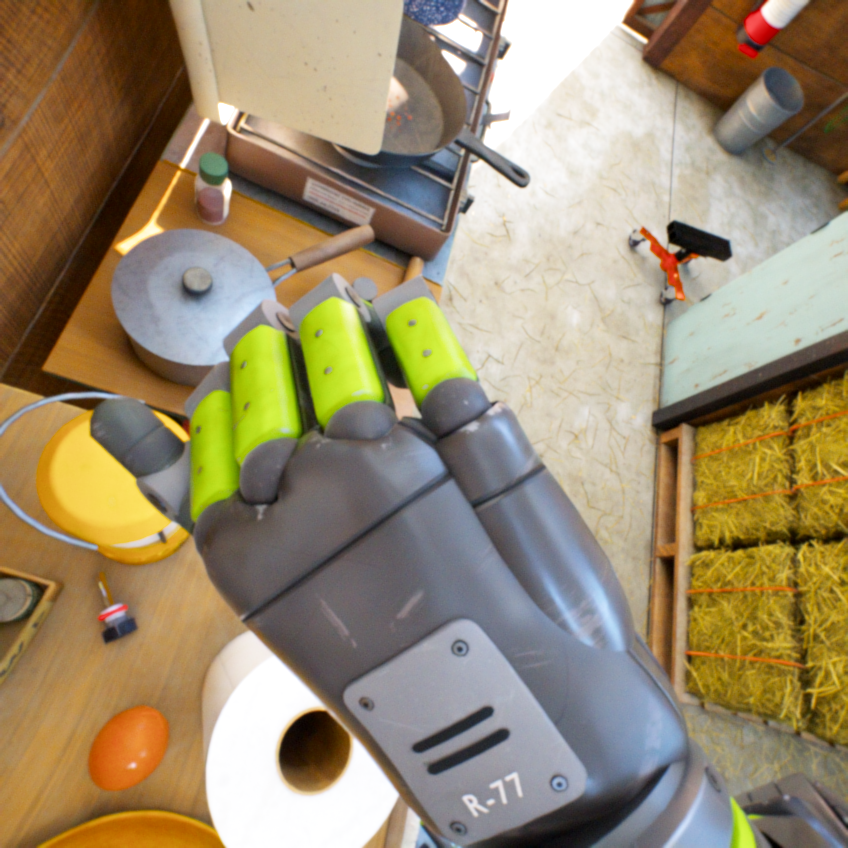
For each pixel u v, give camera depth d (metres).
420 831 1.147
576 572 0.107
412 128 0.820
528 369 1.940
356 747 0.324
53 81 0.620
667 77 2.834
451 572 0.103
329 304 0.131
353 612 0.107
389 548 0.102
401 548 0.102
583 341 2.077
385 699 0.109
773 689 1.386
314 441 0.107
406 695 0.107
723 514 1.712
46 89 0.613
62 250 0.751
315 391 0.118
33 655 0.503
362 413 0.107
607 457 1.953
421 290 0.128
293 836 0.300
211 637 0.558
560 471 1.859
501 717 0.104
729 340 1.921
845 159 3.077
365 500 0.102
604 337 2.123
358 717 0.112
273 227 0.793
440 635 0.103
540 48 2.511
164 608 0.551
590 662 0.108
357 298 0.143
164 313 0.594
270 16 0.568
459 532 0.104
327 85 0.623
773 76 2.701
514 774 0.104
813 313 1.642
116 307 0.587
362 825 0.313
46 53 0.601
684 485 1.879
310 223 0.818
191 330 0.600
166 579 0.559
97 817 0.490
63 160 0.678
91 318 0.664
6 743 0.484
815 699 1.310
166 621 0.548
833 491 1.422
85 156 0.725
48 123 0.629
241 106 0.674
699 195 2.635
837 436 1.459
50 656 0.507
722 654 1.547
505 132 2.256
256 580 0.111
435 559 0.102
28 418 0.556
